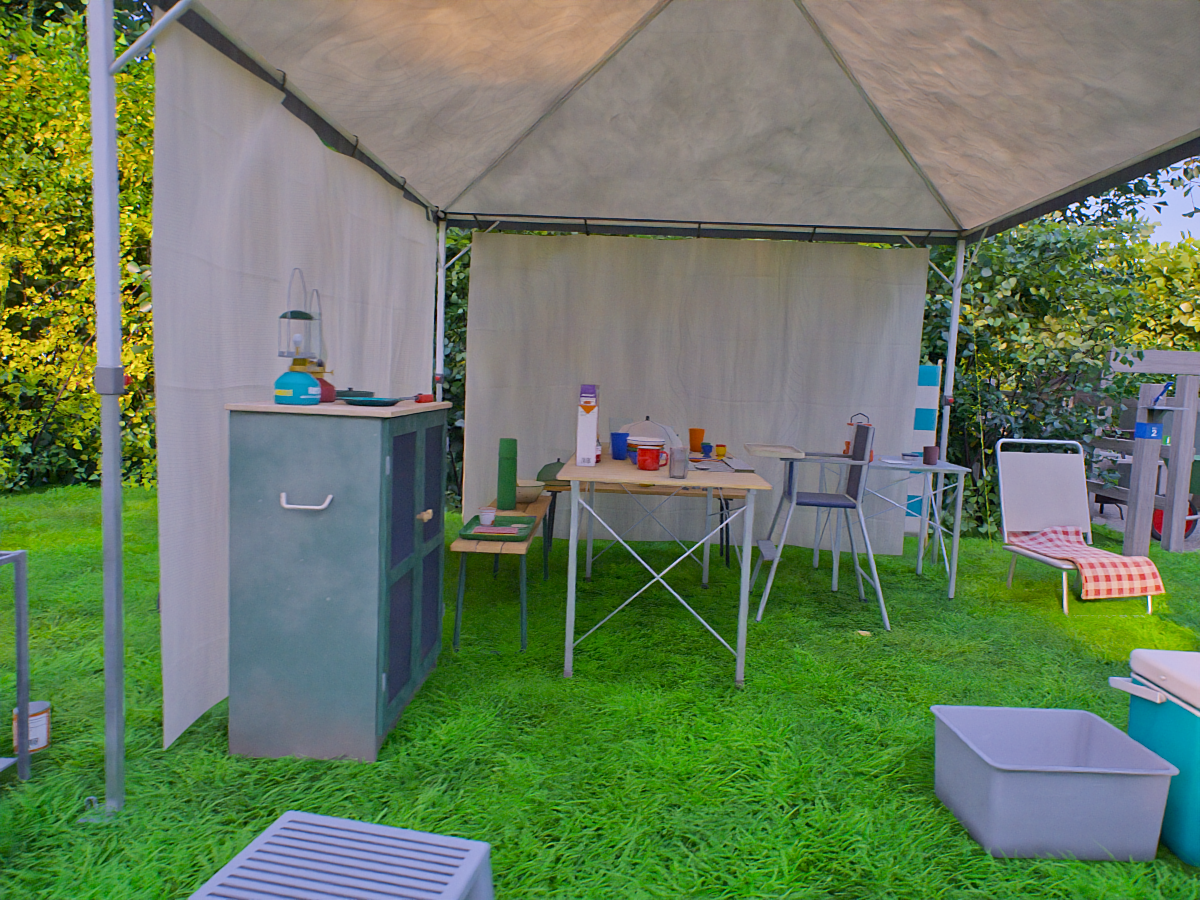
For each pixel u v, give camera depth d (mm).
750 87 3621
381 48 2626
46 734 2080
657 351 4515
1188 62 2408
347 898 1185
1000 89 3041
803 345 4521
